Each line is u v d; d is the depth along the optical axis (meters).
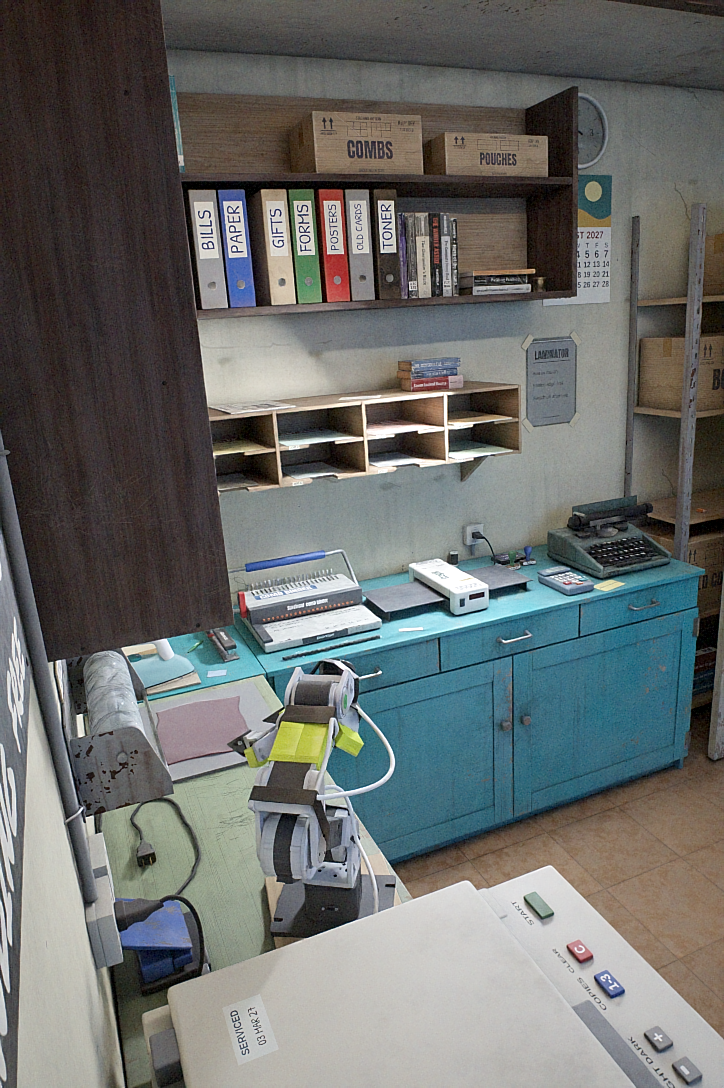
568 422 2.840
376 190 2.084
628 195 2.696
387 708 2.177
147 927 1.046
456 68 2.340
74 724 1.264
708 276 2.776
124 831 1.375
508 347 2.661
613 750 2.597
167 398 0.884
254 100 2.133
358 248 2.106
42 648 0.758
